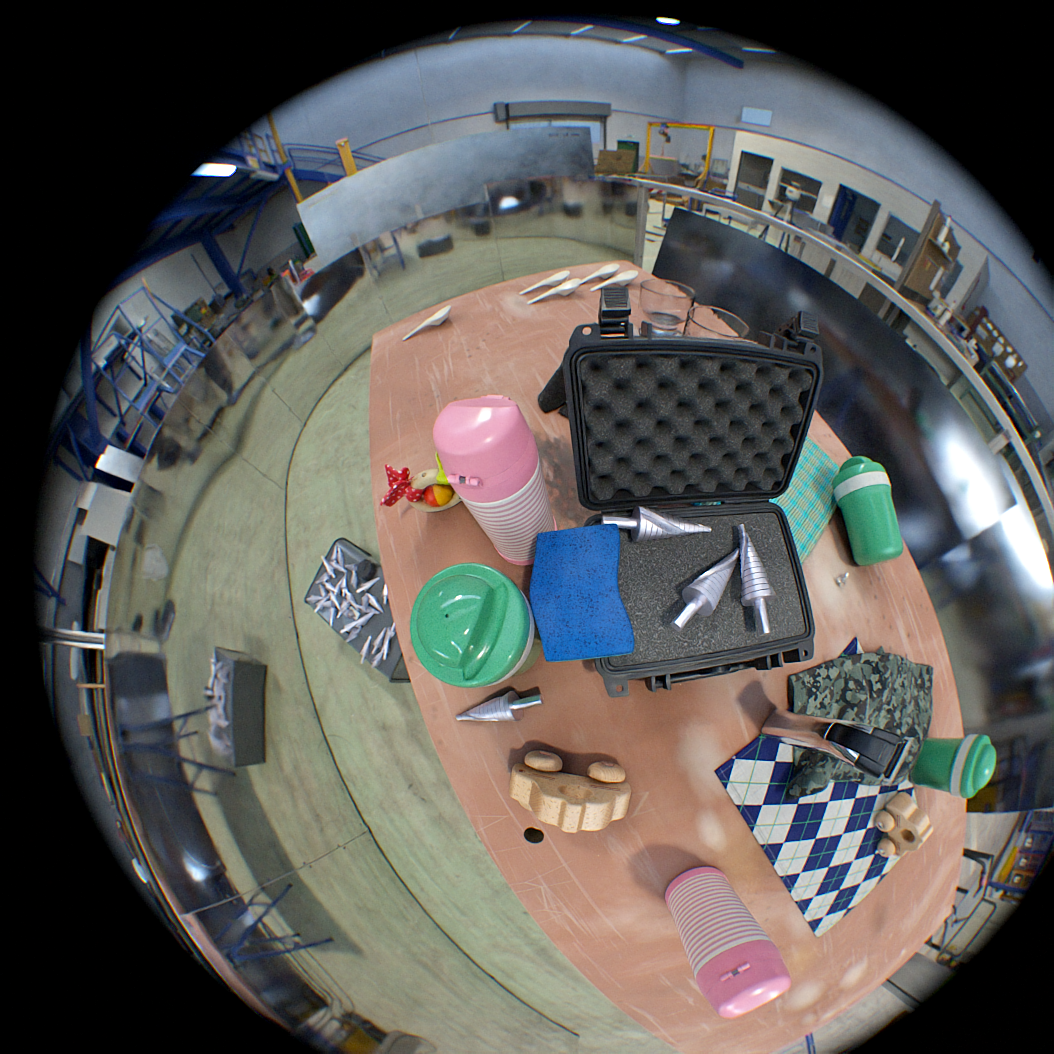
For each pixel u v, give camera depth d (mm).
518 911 772
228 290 1725
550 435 400
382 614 936
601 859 240
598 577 233
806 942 148
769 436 226
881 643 297
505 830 253
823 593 323
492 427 170
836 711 264
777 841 228
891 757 122
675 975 160
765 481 262
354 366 1829
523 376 444
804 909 178
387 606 945
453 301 568
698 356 177
